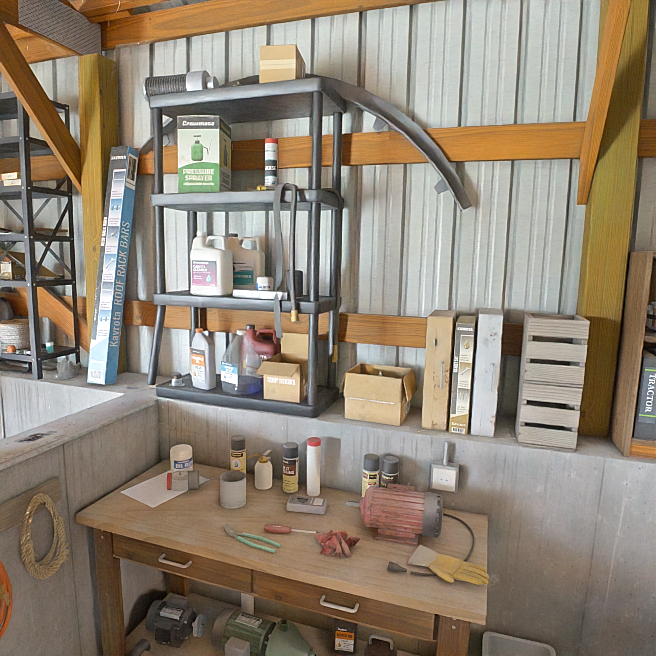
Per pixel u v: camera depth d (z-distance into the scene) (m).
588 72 1.869
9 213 2.950
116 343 2.477
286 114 2.166
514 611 1.849
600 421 1.862
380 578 1.452
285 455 1.959
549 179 1.968
